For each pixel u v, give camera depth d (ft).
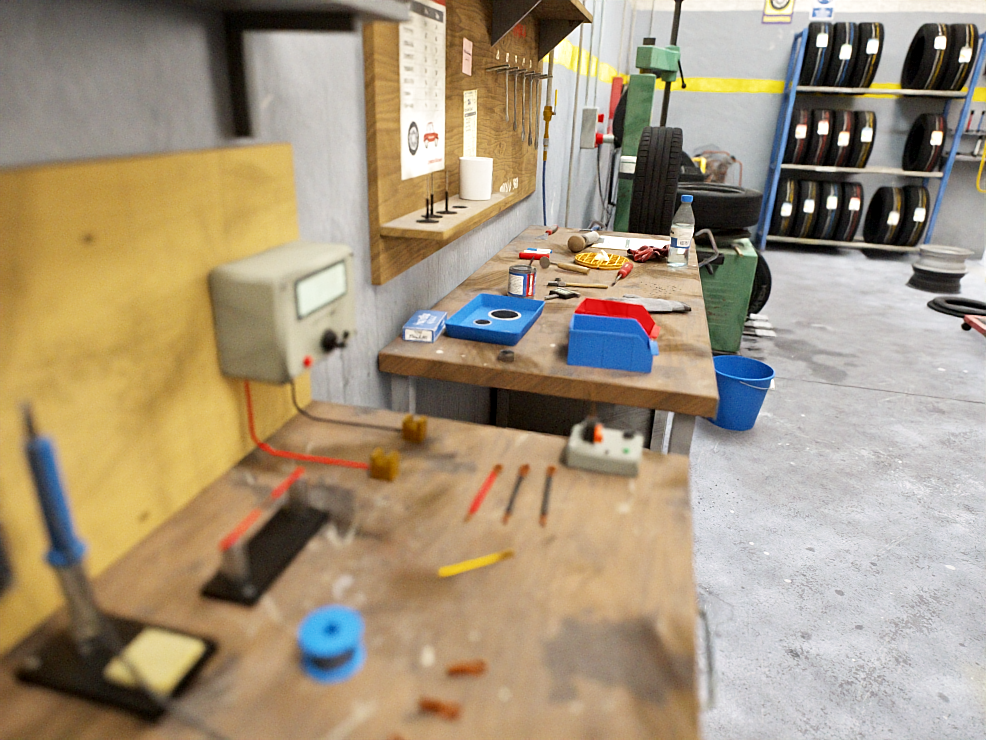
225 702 1.765
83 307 2.000
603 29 14.676
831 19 20.565
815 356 12.762
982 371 12.342
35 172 1.790
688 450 4.153
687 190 11.783
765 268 13.431
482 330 4.568
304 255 2.788
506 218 7.742
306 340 2.710
